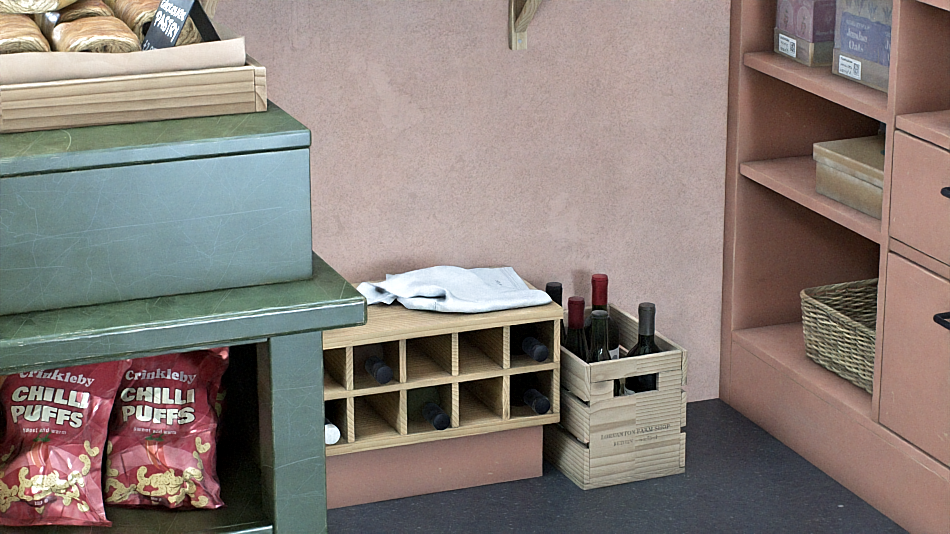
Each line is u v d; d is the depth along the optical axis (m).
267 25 3.920
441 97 4.077
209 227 2.149
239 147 2.136
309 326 2.137
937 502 3.752
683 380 4.051
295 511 2.225
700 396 4.456
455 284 4.001
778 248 4.372
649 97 4.232
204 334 2.100
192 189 2.133
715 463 4.148
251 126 2.170
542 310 3.952
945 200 3.631
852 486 4.012
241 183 2.149
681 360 4.039
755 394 4.322
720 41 4.254
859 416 3.961
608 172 4.244
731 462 4.152
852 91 3.915
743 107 4.257
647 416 4.041
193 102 2.199
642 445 4.054
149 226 2.127
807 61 4.108
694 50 4.239
